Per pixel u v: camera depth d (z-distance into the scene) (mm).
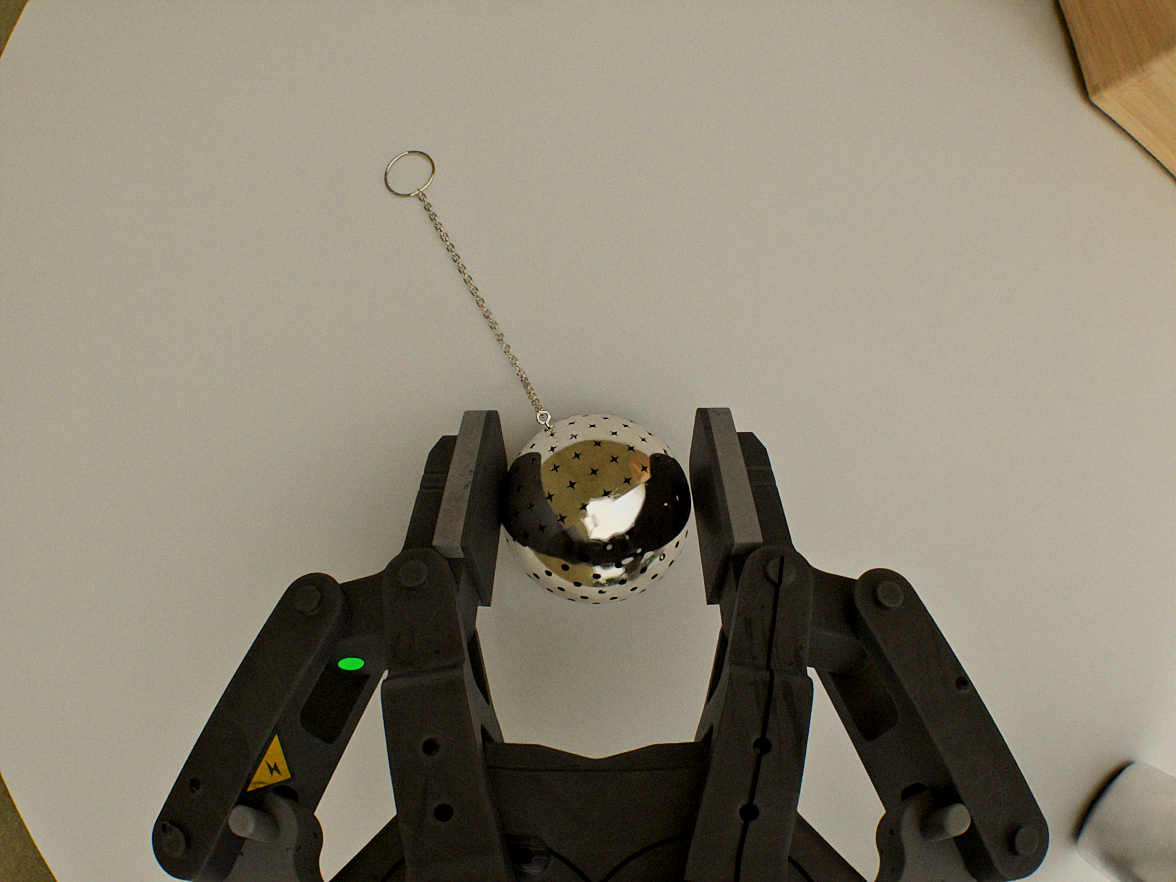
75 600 140
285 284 144
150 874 141
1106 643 160
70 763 139
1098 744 162
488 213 147
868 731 80
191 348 142
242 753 61
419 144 145
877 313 152
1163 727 166
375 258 145
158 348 142
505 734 148
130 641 142
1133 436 160
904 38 153
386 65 144
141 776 142
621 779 63
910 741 66
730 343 150
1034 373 156
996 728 60
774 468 151
